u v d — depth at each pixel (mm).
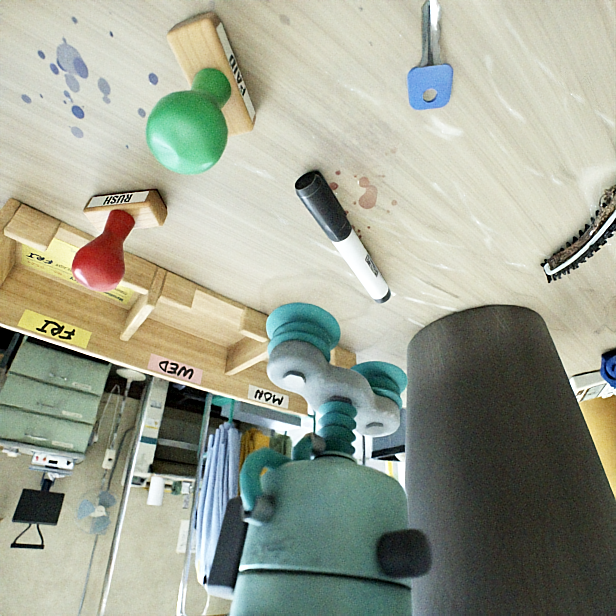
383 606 70
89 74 147
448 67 145
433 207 223
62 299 286
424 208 224
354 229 243
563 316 342
